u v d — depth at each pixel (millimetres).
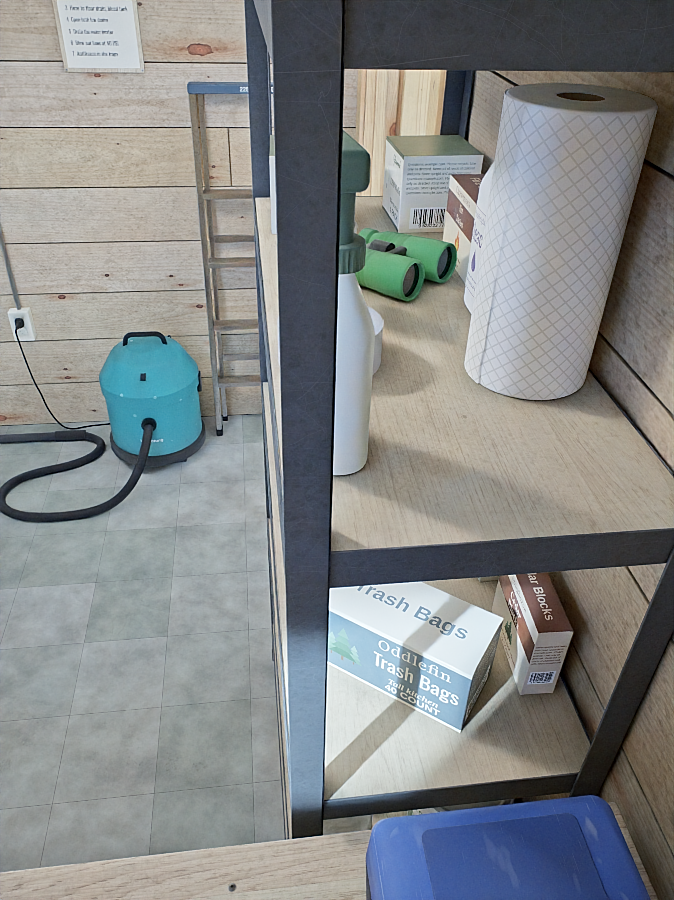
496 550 585
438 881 540
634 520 605
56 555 2295
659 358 688
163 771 1727
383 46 358
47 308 2596
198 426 2665
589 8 360
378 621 854
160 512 2473
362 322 565
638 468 664
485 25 358
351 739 850
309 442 493
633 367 736
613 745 787
